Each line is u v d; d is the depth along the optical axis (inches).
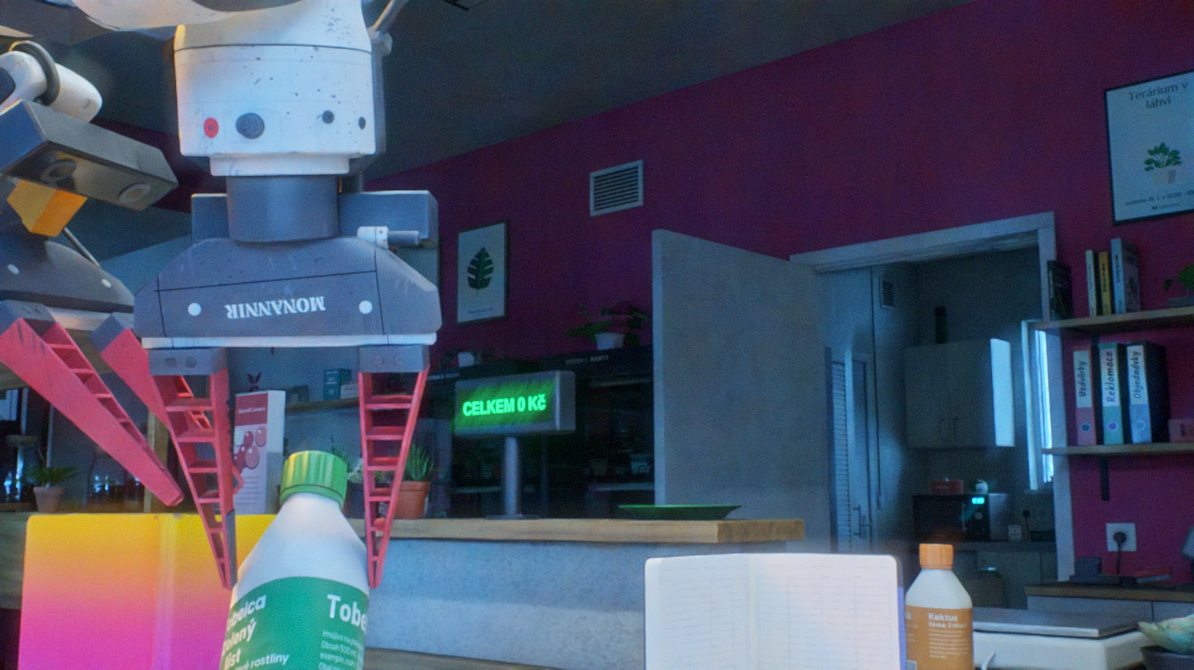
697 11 166.08
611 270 202.60
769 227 181.75
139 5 17.51
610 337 188.31
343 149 20.95
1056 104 153.74
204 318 21.89
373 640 70.05
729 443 156.25
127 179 25.21
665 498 145.90
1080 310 148.95
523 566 62.45
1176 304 135.69
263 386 270.18
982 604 216.43
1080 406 138.62
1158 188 143.58
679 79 192.42
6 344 22.17
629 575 57.61
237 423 81.39
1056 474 148.37
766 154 183.53
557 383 59.63
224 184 226.49
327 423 252.39
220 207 24.16
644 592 31.72
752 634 34.88
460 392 64.32
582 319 205.94
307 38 20.29
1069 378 148.99
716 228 188.52
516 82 193.45
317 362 257.11
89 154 23.51
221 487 22.60
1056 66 154.26
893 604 32.48
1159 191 143.47
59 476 129.25
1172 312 132.75
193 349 22.13
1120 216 146.24
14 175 22.60
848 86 174.95
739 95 188.20
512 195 221.13
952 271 312.97
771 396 164.14
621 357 175.88
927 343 315.60
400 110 206.80
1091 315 140.80
